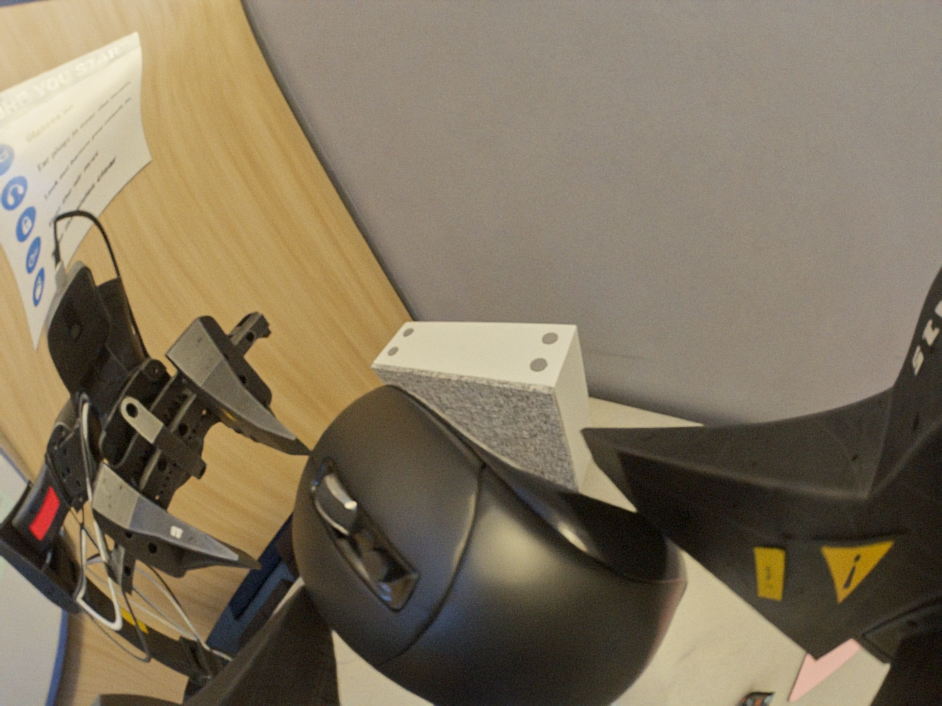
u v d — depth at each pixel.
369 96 0.254
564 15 0.119
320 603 0.051
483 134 0.241
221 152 0.248
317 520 0.059
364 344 0.492
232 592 0.335
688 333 0.277
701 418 0.346
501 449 0.328
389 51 0.198
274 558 1.243
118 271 0.110
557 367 0.223
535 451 0.293
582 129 0.195
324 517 0.059
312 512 0.062
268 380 0.376
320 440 0.079
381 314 0.507
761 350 0.230
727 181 0.156
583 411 0.298
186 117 0.180
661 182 0.192
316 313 0.416
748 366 0.252
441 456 0.053
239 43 0.164
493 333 0.279
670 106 0.142
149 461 0.085
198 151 0.222
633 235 0.242
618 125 0.177
